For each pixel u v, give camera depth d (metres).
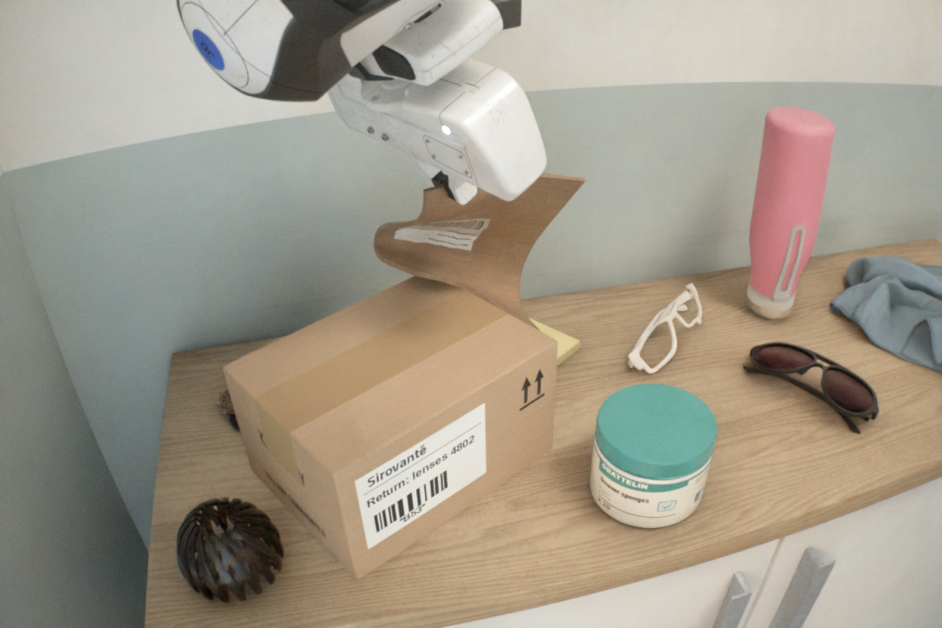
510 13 0.498
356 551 0.486
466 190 0.554
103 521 0.753
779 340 0.728
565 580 0.499
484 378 0.516
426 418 0.483
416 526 0.522
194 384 0.693
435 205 0.563
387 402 0.497
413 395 0.503
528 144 0.454
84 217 0.650
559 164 0.745
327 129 0.669
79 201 0.641
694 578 0.563
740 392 0.662
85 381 0.744
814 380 0.671
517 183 0.461
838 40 0.734
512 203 0.630
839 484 0.556
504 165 0.448
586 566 0.508
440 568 0.512
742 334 0.739
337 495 0.453
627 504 0.526
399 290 0.616
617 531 0.534
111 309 0.709
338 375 0.523
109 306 0.706
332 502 0.465
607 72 0.702
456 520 0.550
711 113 0.751
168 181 0.656
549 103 0.706
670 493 0.511
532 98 0.700
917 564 0.699
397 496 0.493
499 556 0.520
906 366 0.680
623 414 0.540
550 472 0.590
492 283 0.699
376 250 0.641
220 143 0.650
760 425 0.623
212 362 0.723
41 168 0.612
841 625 0.723
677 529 0.532
